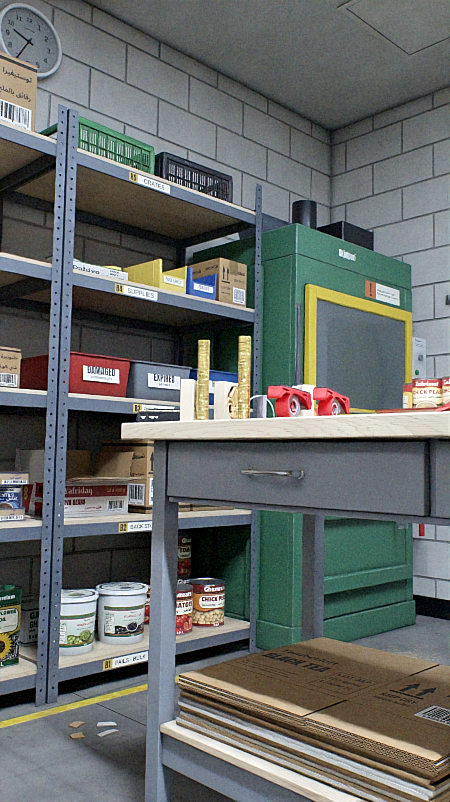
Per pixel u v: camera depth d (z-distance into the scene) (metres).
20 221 3.041
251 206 4.036
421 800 1.158
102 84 3.361
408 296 3.788
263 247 3.309
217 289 3.094
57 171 2.518
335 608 3.242
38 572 3.018
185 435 1.486
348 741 1.261
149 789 1.578
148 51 3.565
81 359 2.598
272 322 3.237
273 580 3.126
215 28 3.511
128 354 3.395
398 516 1.195
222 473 1.481
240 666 1.647
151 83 3.569
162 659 1.586
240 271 3.183
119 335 3.364
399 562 3.618
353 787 1.252
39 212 3.100
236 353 3.387
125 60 3.470
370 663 1.691
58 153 2.524
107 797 1.751
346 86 4.034
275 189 4.185
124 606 2.715
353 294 3.449
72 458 2.919
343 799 1.239
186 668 2.830
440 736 1.250
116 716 2.296
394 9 3.331
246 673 1.595
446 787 1.179
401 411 1.657
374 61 3.776
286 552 3.085
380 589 3.493
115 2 3.324
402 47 3.636
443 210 3.983
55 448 2.475
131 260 3.433
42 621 2.398
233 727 1.458
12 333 2.986
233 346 3.405
